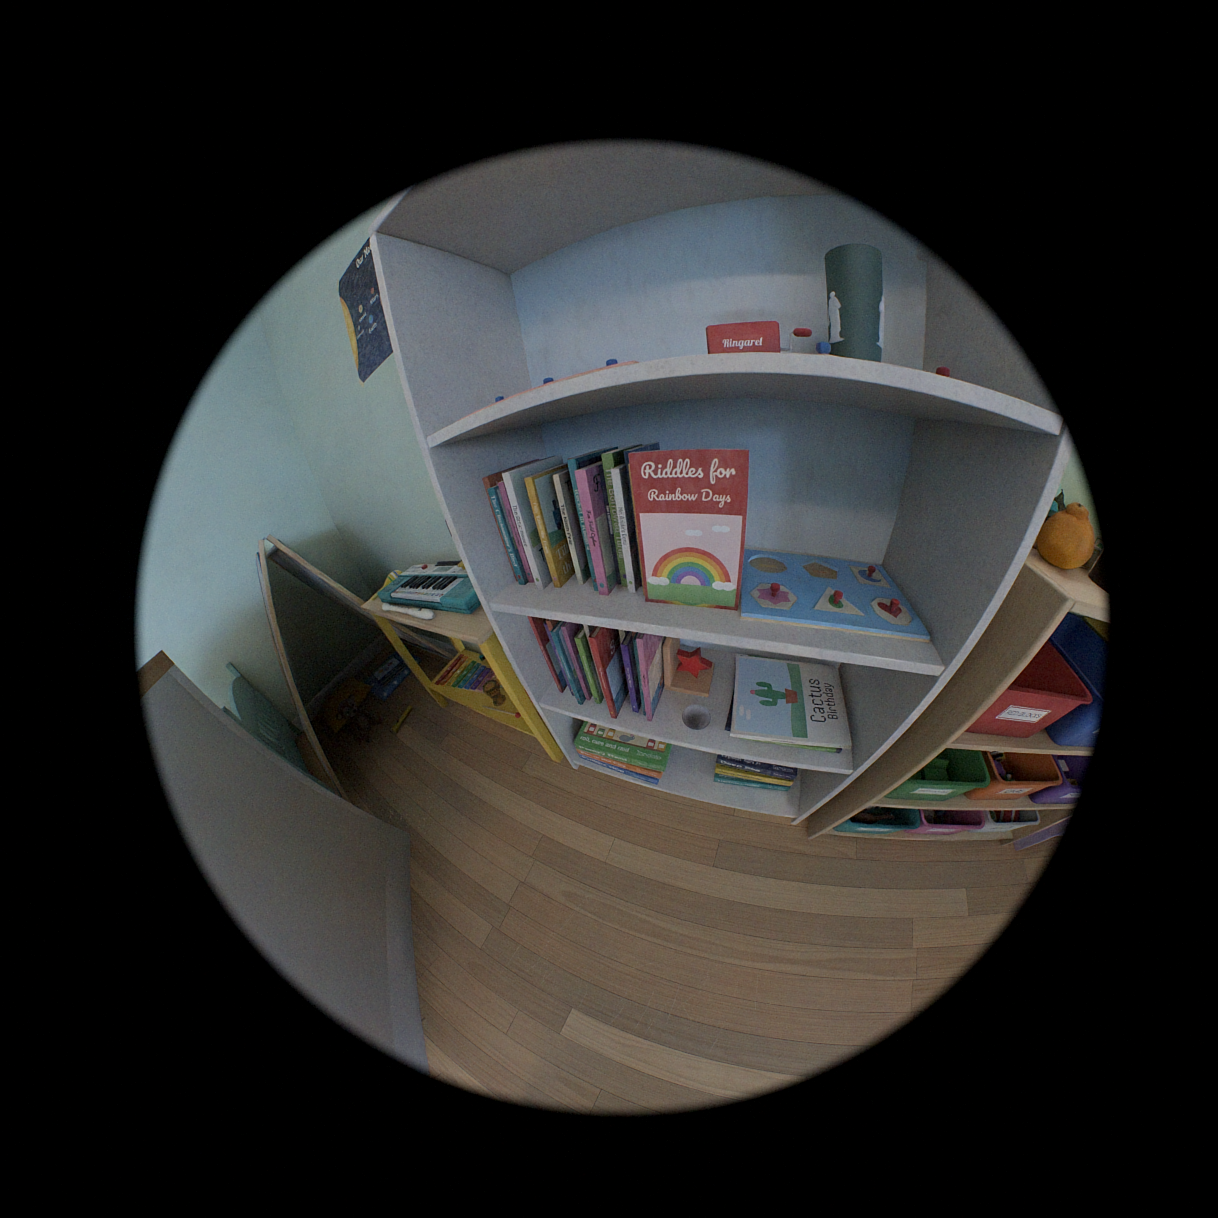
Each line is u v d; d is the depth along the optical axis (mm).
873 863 492
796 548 498
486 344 336
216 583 640
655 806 793
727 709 594
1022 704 173
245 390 501
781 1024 254
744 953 419
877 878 456
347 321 413
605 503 390
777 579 410
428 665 1477
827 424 339
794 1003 286
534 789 877
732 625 358
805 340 268
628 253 250
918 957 250
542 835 748
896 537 373
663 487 309
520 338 394
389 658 1492
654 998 364
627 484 362
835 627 318
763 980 353
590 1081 199
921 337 178
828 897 469
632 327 343
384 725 1142
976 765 300
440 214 120
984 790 282
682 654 635
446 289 228
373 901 425
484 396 376
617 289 300
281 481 861
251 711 641
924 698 267
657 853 677
